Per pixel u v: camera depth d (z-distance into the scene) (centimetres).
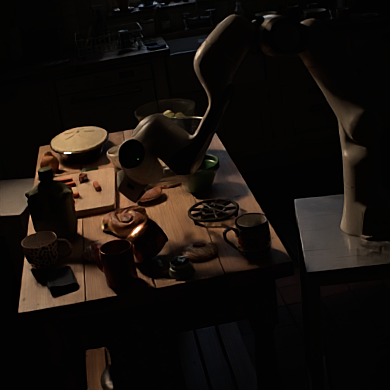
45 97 431.5
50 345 183.7
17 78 420.2
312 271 187.2
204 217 205.1
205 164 232.1
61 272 187.2
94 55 442.4
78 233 210.7
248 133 461.9
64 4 466.6
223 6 484.2
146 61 432.3
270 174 468.1
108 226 207.2
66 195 201.6
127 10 475.6
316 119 465.5
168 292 177.3
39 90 429.2
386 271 186.2
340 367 228.2
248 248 180.5
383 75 460.9
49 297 178.5
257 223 186.5
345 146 197.5
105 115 440.8
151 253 185.8
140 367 183.1
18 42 458.0
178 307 188.2
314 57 182.4
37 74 421.4
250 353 295.8
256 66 443.2
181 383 186.5
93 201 225.5
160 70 436.7
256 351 197.9
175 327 190.4
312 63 183.8
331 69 182.9
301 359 286.9
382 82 462.7
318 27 180.6
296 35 173.5
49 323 181.2
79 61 432.3
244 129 460.4
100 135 269.8
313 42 180.6
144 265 187.7
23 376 299.4
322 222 212.0
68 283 180.9
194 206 212.9
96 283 182.2
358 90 184.3
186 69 437.1
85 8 470.0
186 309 188.8
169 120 182.2
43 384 292.7
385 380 218.1
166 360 183.5
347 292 327.7
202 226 204.2
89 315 185.1
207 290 178.8
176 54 432.4
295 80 452.4
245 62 441.1
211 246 188.6
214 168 222.0
